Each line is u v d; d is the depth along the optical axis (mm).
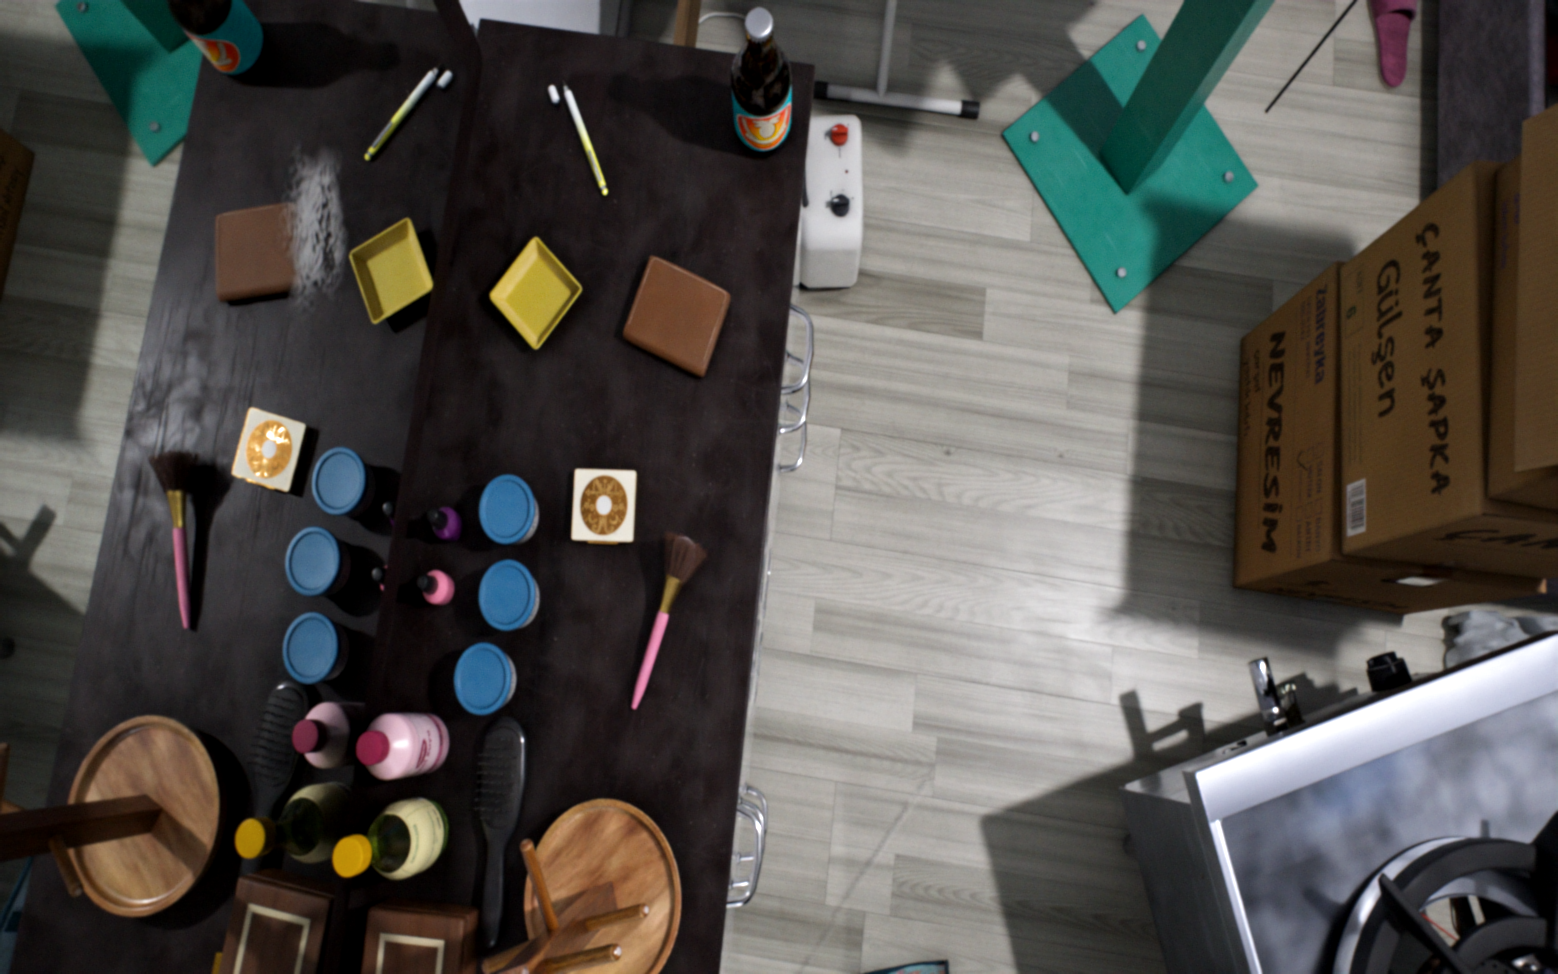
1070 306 2018
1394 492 1441
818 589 1935
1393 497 1443
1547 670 1369
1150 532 1944
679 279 1175
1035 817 1864
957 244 2041
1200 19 1601
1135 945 1826
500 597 1097
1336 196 2048
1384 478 1469
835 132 1795
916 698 1901
